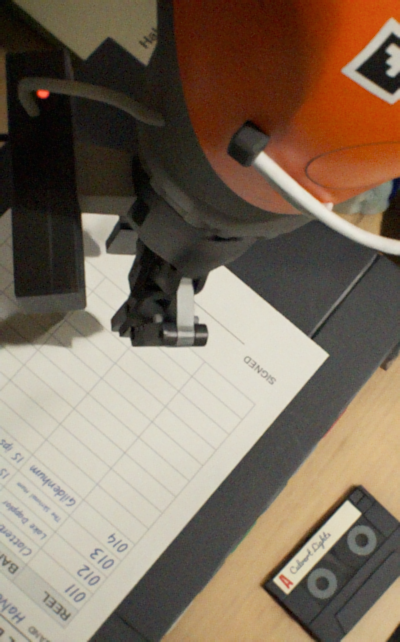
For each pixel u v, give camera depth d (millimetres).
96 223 731
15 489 687
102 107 751
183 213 502
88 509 688
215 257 548
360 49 341
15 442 693
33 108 504
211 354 718
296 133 379
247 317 725
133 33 873
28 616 670
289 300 731
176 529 690
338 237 744
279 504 820
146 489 694
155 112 450
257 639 797
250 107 382
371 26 337
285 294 732
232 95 386
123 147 745
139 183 530
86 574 679
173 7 398
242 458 704
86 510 688
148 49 871
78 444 697
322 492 825
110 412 703
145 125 474
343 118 366
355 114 364
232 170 431
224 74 383
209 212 477
